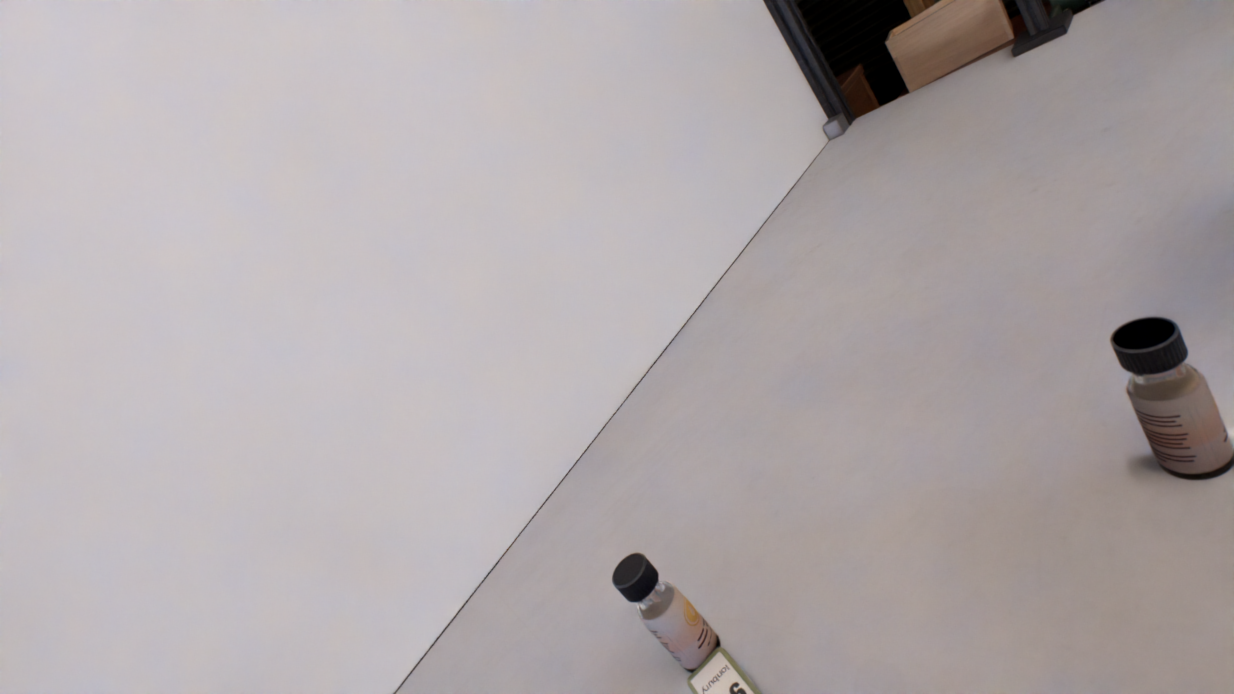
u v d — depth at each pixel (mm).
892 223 622
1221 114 439
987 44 1546
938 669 254
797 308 597
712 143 833
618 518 490
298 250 491
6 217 389
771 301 647
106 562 392
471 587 534
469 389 562
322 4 535
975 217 532
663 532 440
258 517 446
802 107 987
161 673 400
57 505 382
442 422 541
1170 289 340
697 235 785
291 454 465
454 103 599
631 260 709
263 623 438
